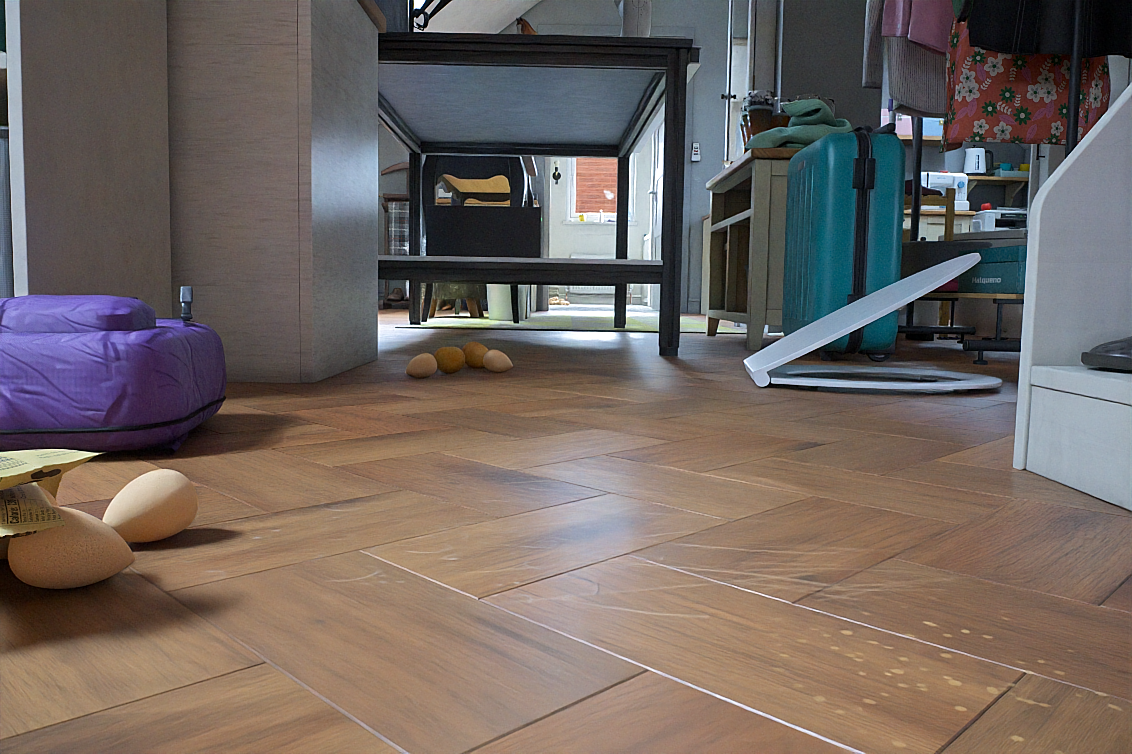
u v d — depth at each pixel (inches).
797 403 50.19
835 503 26.22
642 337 119.64
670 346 86.21
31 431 29.47
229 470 29.38
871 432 40.03
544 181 255.96
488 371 66.47
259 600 17.29
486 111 114.56
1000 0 82.79
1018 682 14.10
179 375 32.18
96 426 29.97
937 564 20.36
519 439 36.56
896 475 30.46
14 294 40.70
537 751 11.82
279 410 43.76
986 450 35.72
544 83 98.43
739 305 111.53
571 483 28.42
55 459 15.89
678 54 83.45
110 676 13.75
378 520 23.46
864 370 66.15
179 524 20.90
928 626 16.50
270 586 18.11
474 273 85.00
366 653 14.89
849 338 80.27
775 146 98.45
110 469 29.14
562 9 251.08
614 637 15.79
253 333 56.02
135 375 30.43
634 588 18.44
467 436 37.07
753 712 13.02
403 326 135.07
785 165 95.28
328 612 16.74
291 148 54.88
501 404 47.61
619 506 25.46
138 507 20.21
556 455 33.16
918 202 116.80
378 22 71.31
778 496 27.03
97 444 30.20
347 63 63.25
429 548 21.02
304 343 56.09
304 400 47.76
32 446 29.81
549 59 82.78
